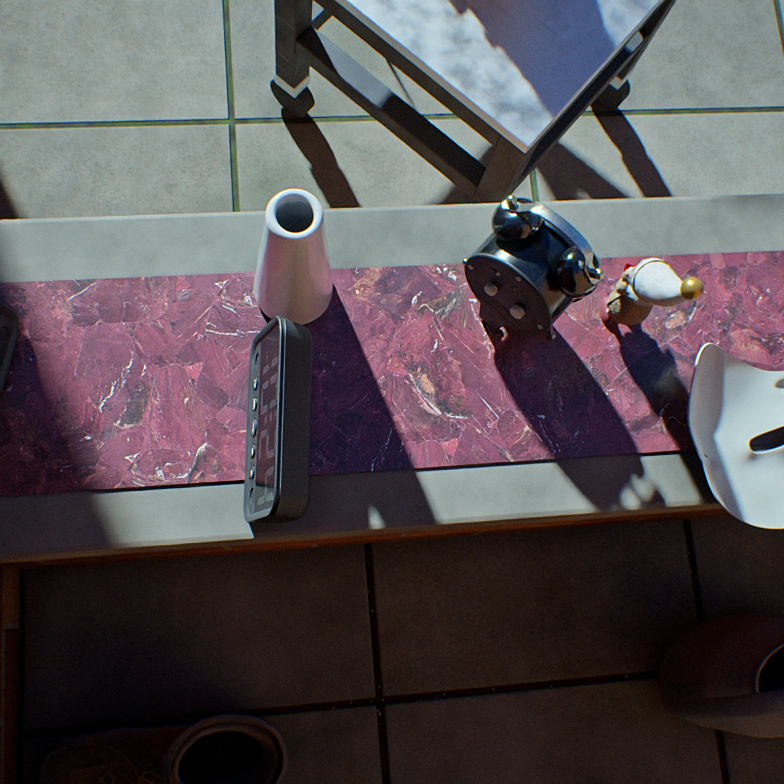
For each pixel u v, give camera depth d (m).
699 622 1.324
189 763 1.186
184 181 1.403
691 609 1.335
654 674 1.311
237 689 1.247
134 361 0.759
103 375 0.754
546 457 0.776
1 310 0.728
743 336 0.820
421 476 0.764
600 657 1.306
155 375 0.758
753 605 1.346
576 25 1.109
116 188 1.389
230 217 0.798
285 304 0.735
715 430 0.788
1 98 1.403
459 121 1.473
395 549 1.311
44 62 1.423
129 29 1.450
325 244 0.676
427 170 1.448
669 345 0.811
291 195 0.643
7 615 1.184
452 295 0.800
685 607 1.335
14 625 1.212
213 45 1.459
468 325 0.796
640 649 1.315
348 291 0.791
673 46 1.545
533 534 1.336
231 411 0.758
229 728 1.066
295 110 1.423
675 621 1.329
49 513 0.727
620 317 0.776
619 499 0.777
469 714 1.270
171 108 1.428
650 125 1.507
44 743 1.208
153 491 0.739
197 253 0.787
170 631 1.255
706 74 1.540
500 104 1.074
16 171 1.379
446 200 1.440
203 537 0.735
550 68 1.092
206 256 0.788
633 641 1.316
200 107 1.433
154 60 1.443
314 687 1.258
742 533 1.368
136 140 1.410
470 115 1.098
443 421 0.774
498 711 1.275
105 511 0.732
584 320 0.808
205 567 1.279
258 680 1.252
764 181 1.505
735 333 0.820
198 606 1.266
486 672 1.286
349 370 0.776
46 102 1.409
